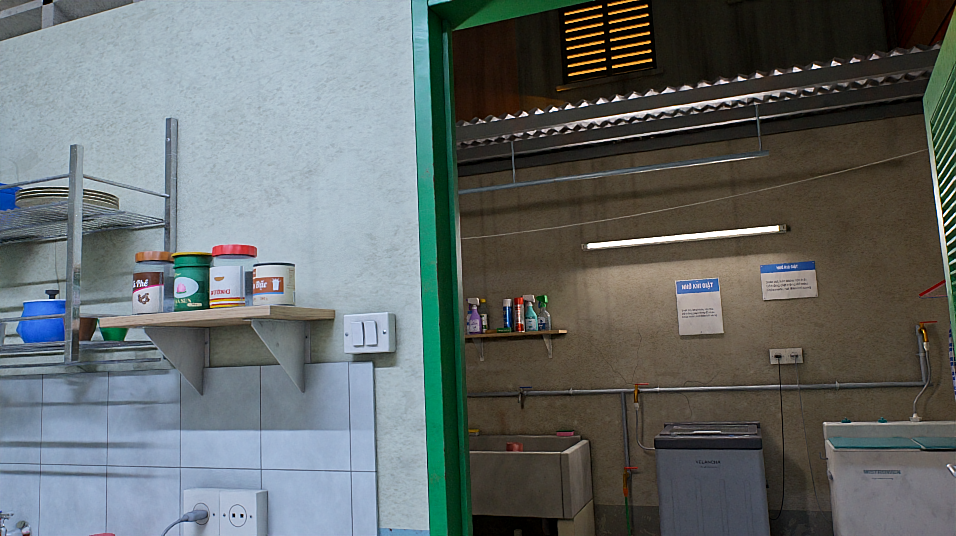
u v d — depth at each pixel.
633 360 4.483
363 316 1.304
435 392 1.271
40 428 1.595
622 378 4.496
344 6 1.425
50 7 1.752
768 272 4.250
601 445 4.501
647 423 4.414
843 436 3.869
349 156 1.385
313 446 1.339
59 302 1.419
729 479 3.625
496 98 7.948
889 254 4.032
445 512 1.242
